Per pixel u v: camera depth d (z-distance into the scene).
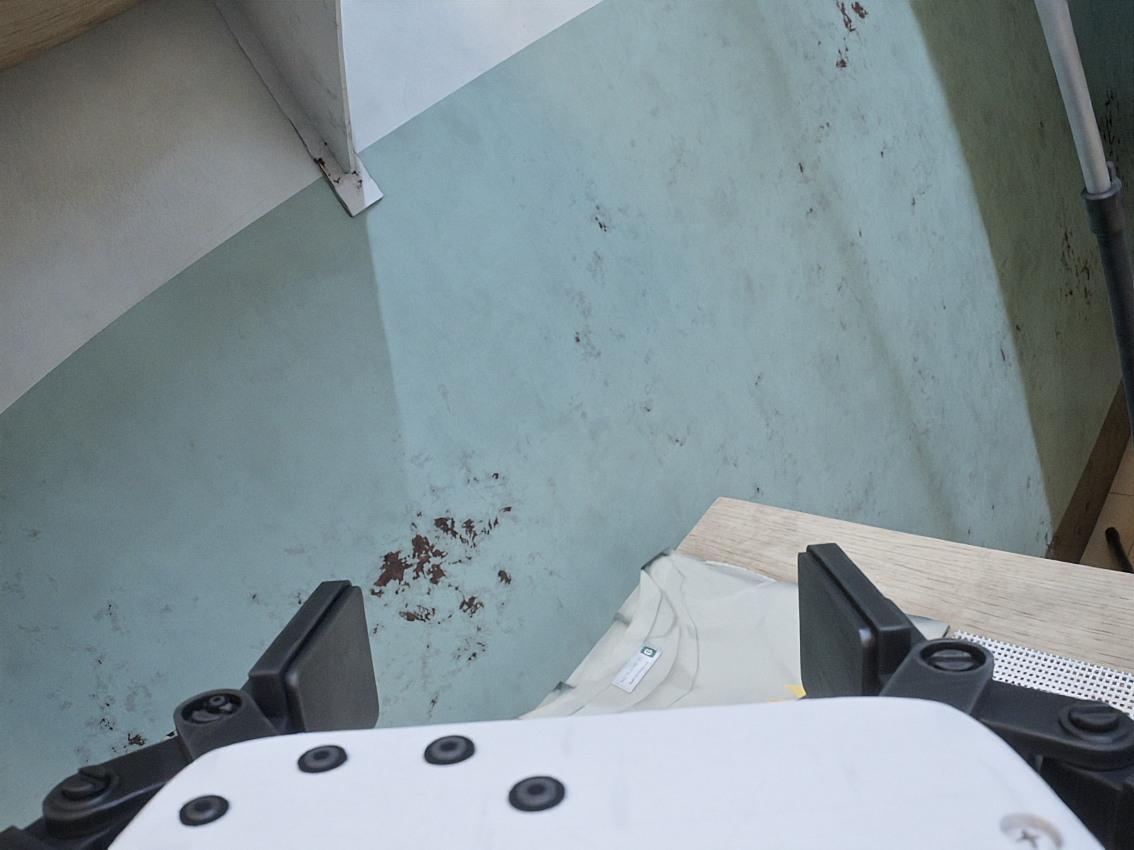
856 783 0.072
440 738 0.087
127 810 0.097
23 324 0.354
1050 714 0.100
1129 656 0.338
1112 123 1.256
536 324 0.541
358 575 0.474
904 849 0.062
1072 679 0.346
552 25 0.532
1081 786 0.092
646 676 0.466
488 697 0.538
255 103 0.418
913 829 0.064
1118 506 1.275
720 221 0.646
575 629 0.581
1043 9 0.531
